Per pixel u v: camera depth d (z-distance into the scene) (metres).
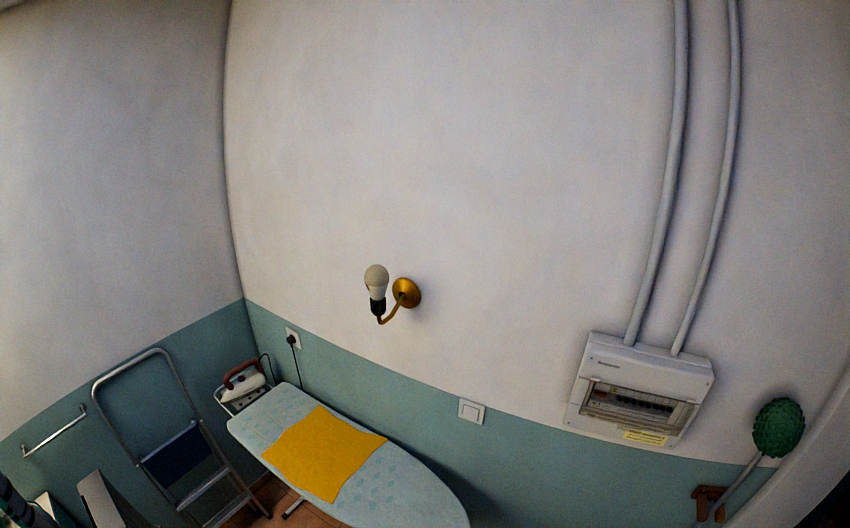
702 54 0.424
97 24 0.392
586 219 0.638
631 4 0.447
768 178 0.439
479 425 0.956
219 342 1.262
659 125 0.515
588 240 0.650
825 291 0.418
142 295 0.882
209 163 1.066
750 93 0.404
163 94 0.779
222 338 1.277
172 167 0.915
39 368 0.418
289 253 1.087
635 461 0.760
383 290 0.755
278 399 1.228
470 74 0.636
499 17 0.564
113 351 0.759
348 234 0.927
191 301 1.105
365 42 0.706
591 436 0.798
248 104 0.964
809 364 0.467
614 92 0.531
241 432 1.021
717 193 0.502
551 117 0.600
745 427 0.585
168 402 1.001
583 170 0.609
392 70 0.704
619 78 0.517
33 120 0.302
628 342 0.643
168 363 0.989
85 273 0.637
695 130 0.485
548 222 0.675
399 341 0.978
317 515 1.452
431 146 0.730
